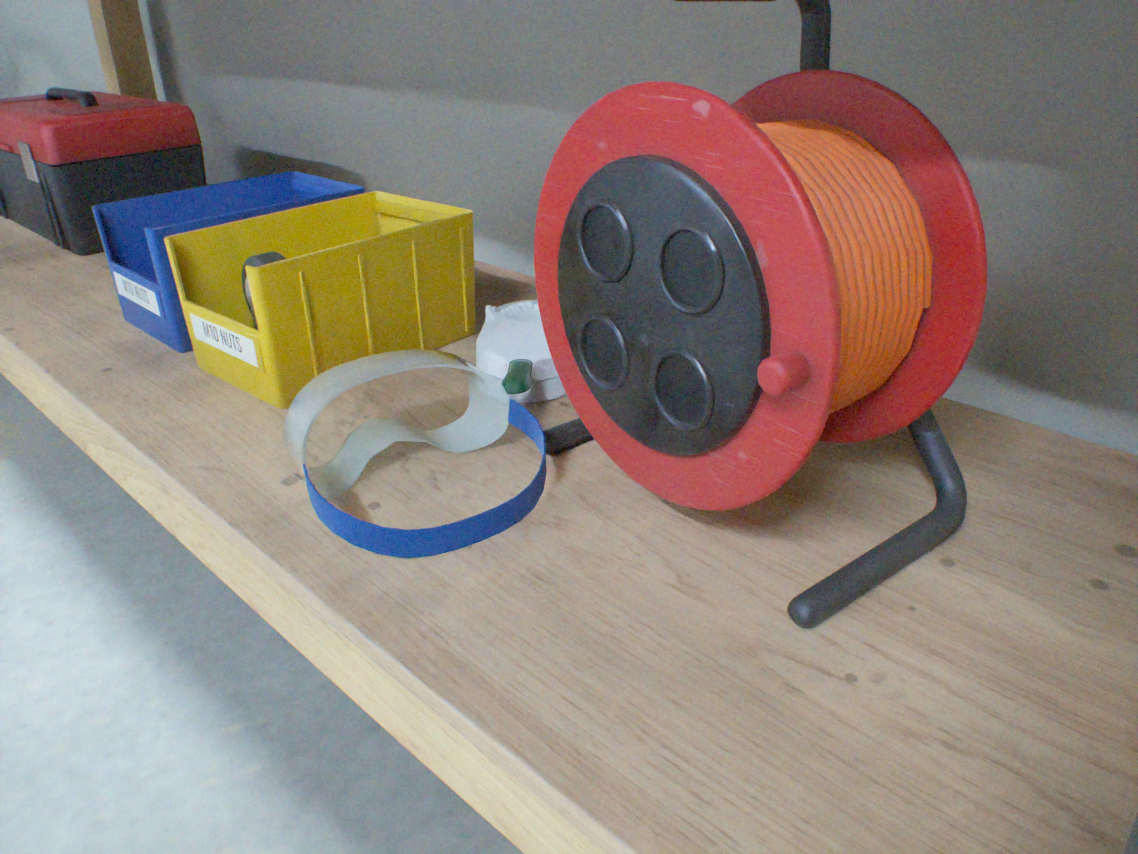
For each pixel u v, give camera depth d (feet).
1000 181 2.160
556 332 1.781
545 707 1.300
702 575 1.595
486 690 1.333
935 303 1.507
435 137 3.672
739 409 1.361
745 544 1.683
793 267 1.217
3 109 3.738
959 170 1.403
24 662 2.490
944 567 1.609
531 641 1.434
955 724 1.260
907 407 1.620
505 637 1.443
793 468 1.338
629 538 1.705
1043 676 1.346
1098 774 1.171
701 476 1.528
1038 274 2.176
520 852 1.937
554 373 2.256
